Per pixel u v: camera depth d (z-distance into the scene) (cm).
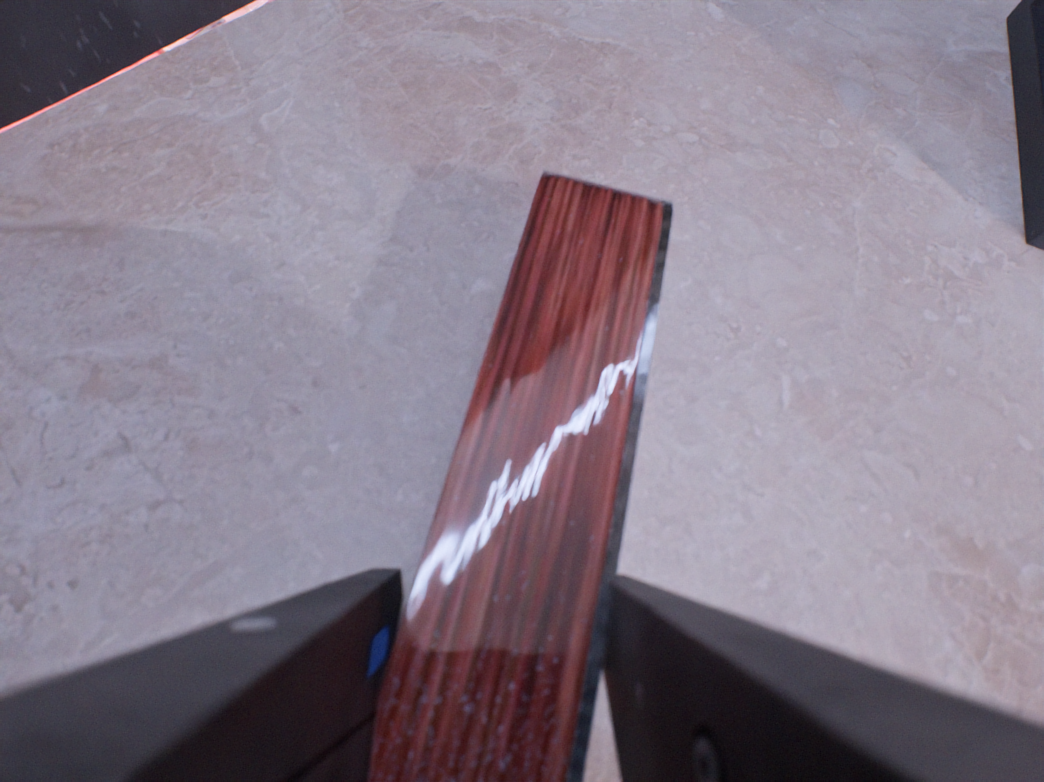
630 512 15.7
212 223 18.6
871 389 18.2
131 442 15.2
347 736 7.4
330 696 6.5
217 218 18.7
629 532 15.4
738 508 16.0
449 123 21.7
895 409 17.9
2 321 16.4
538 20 25.1
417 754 9.2
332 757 6.7
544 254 14.0
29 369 15.8
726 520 15.8
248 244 18.4
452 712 9.5
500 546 10.8
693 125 23.0
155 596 13.6
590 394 12.4
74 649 12.9
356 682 7.9
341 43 23.2
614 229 14.6
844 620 14.9
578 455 11.8
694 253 20.0
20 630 13.0
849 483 16.7
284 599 7.8
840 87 25.2
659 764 7.2
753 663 5.2
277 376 16.4
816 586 15.2
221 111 20.9
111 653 13.0
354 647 7.7
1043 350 19.6
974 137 24.6
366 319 17.6
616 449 11.9
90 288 17.1
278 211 19.1
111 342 16.4
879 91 25.3
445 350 17.3
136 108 20.6
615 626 10.1
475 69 23.2
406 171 20.4
